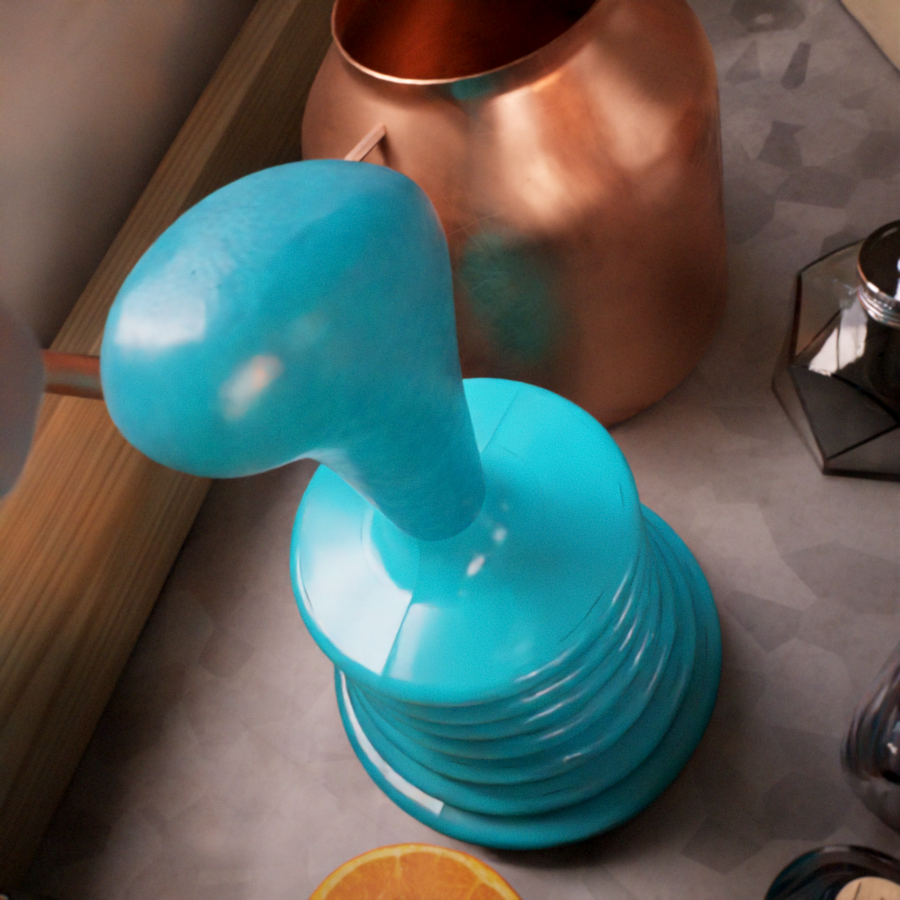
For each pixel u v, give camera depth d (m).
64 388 0.230
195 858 0.316
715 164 0.308
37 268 0.364
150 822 0.326
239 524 0.380
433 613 0.221
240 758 0.330
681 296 0.324
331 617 0.230
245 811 0.320
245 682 0.344
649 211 0.284
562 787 0.262
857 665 0.294
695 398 0.356
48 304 0.372
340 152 0.294
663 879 0.277
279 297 0.131
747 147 0.413
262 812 0.318
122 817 0.330
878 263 0.281
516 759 0.255
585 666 0.223
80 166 0.377
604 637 0.225
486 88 0.263
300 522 0.247
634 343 0.325
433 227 0.156
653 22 0.280
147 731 0.344
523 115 0.266
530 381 0.330
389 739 0.269
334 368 0.136
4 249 0.349
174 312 0.131
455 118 0.269
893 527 0.313
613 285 0.299
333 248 0.137
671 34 0.283
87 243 0.386
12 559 0.301
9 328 0.073
